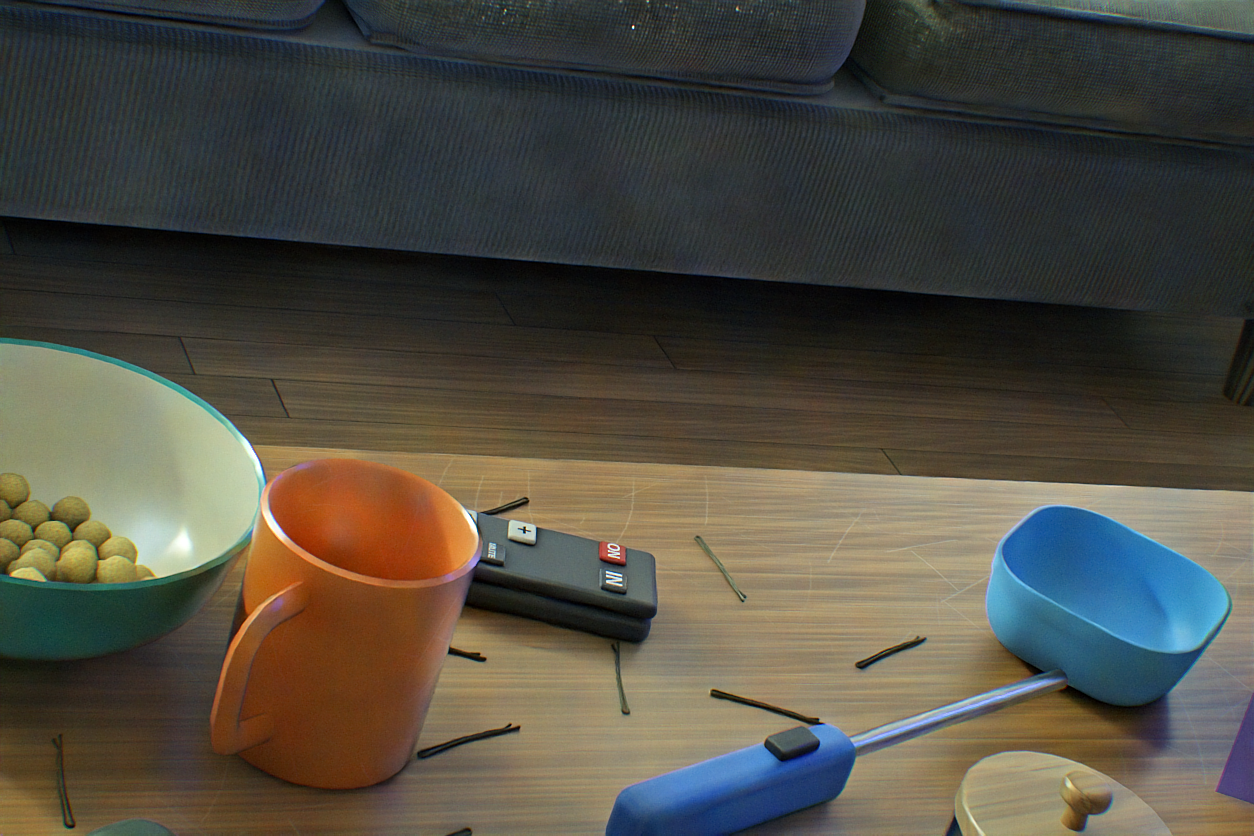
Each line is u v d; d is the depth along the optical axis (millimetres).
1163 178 2335
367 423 2066
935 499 1297
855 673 1140
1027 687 1126
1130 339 2625
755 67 2114
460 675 1056
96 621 940
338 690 945
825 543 1229
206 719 987
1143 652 1138
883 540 1247
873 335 2467
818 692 1119
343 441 2033
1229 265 2420
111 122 1950
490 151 2077
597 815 1003
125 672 998
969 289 2330
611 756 1038
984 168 2259
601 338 2305
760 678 1115
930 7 2159
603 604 1099
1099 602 1234
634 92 2104
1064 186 2301
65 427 1066
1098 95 2245
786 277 2252
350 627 931
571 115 2084
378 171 2051
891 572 1223
